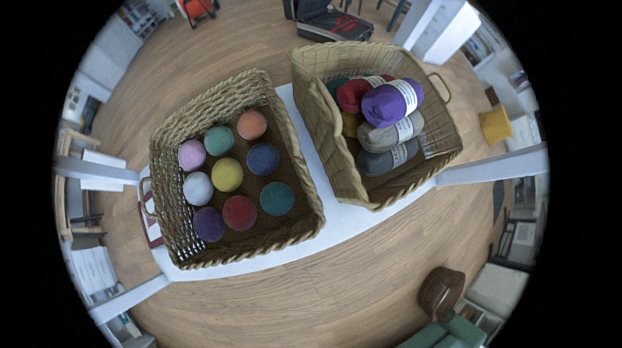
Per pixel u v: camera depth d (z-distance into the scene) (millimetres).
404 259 506
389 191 235
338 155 215
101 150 594
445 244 505
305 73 200
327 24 539
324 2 457
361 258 512
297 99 322
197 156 298
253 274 507
